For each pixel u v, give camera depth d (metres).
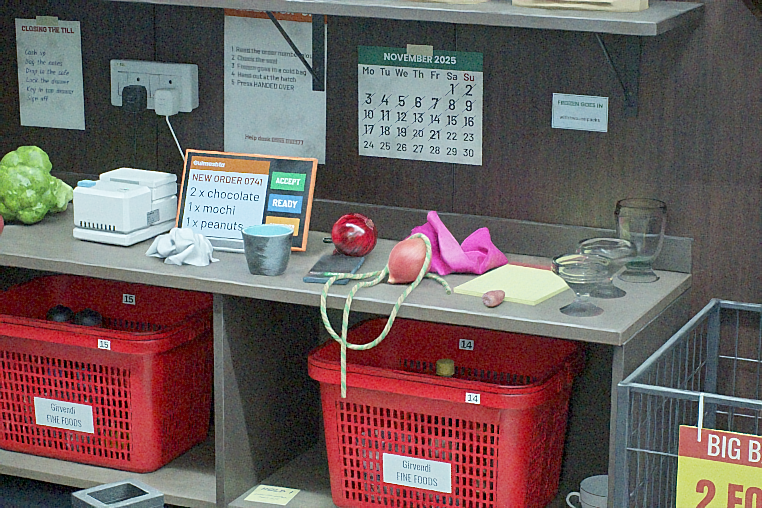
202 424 3.713
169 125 3.685
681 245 3.363
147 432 3.544
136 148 3.791
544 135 3.440
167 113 3.663
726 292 3.365
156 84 3.695
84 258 3.440
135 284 3.795
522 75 3.432
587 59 3.377
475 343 3.519
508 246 3.496
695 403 3.432
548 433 3.342
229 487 3.428
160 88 3.676
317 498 3.461
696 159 3.336
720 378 3.403
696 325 3.234
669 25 3.089
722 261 3.356
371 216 3.595
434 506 3.325
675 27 3.124
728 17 3.260
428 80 3.504
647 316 3.151
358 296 3.211
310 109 3.614
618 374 3.061
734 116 3.292
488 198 3.510
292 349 3.599
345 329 3.196
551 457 3.390
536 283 3.268
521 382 3.548
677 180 3.358
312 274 3.304
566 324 3.065
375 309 3.196
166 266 3.390
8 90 3.884
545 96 3.423
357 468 3.367
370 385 3.284
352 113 3.584
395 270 3.266
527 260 3.450
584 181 3.428
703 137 3.322
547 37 3.398
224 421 3.385
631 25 3.040
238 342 3.401
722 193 3.330
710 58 3.288
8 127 3.903
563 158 3.434
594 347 3.474
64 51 3.807
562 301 3.190
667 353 3.286
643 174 3.380
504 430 3.226
